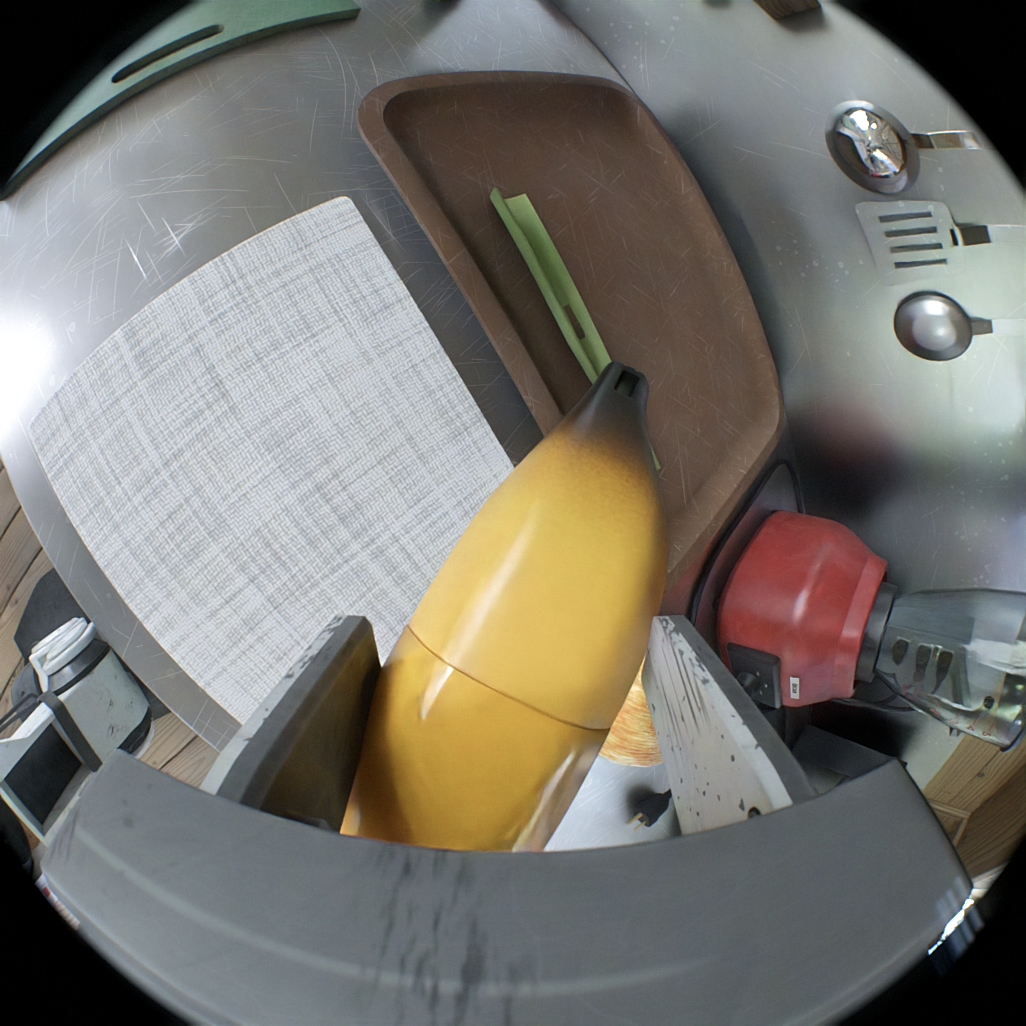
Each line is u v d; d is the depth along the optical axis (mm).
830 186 200
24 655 426
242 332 154
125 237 106
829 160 181
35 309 81
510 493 93
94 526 124
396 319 192
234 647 168
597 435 98
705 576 342
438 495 216
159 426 139
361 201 170
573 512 85
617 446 97
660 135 251
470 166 192
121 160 83
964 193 88
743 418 354
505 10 170
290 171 146
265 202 144
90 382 114
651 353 280
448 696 71
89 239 91
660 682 81
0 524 459
